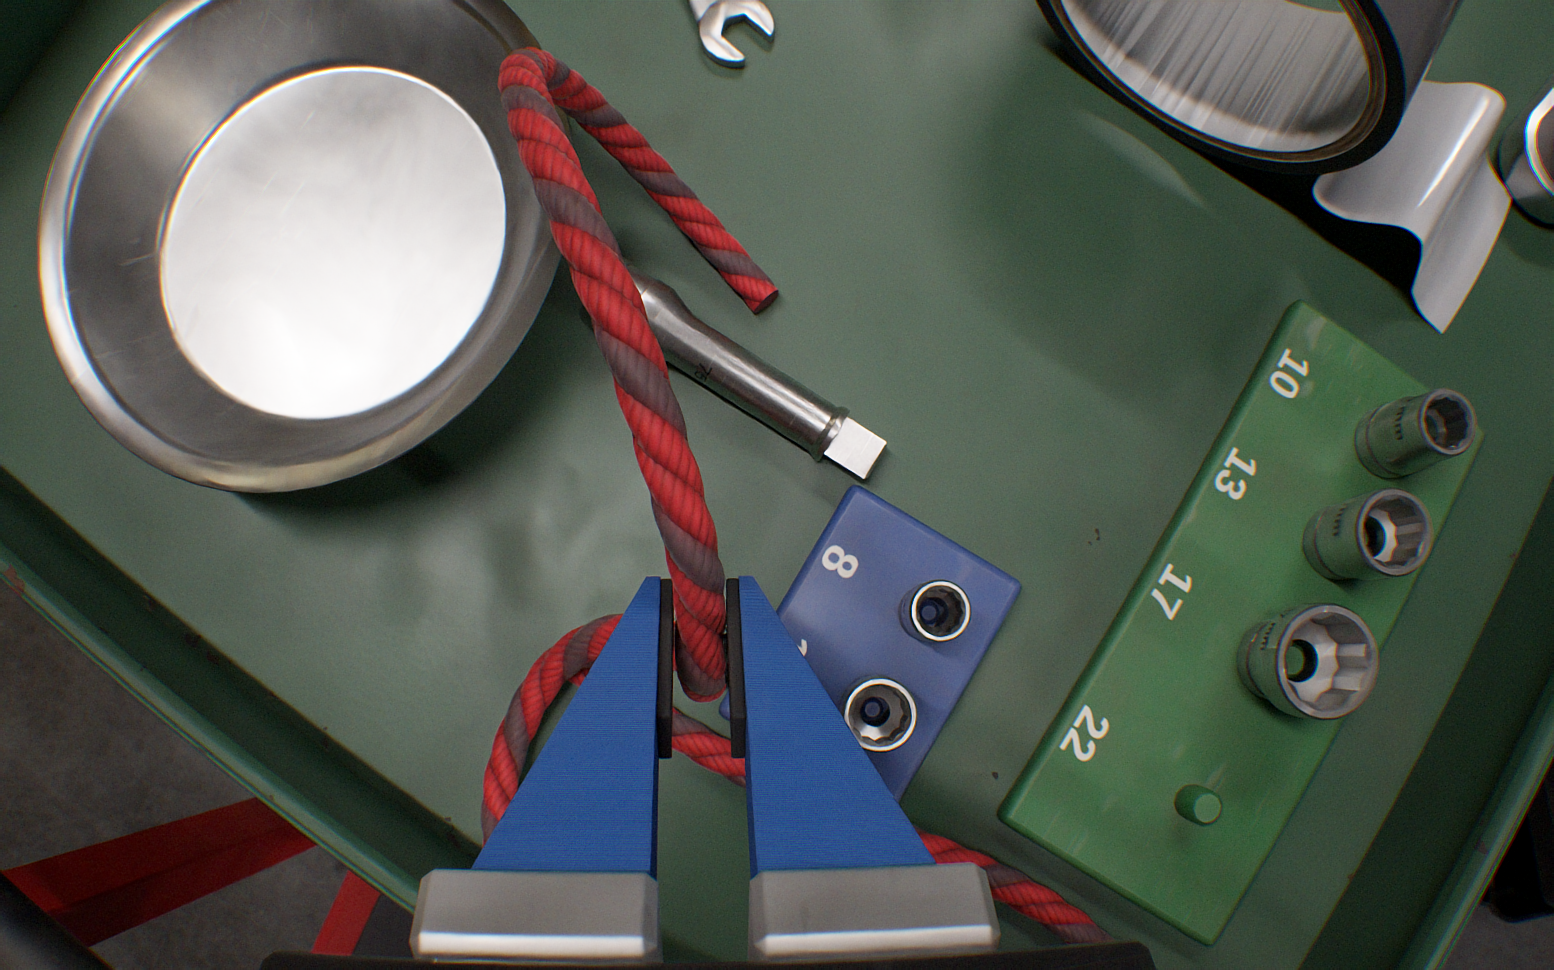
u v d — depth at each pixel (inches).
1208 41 10.96
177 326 10.42
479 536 10.61
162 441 9.25
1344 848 10.18
